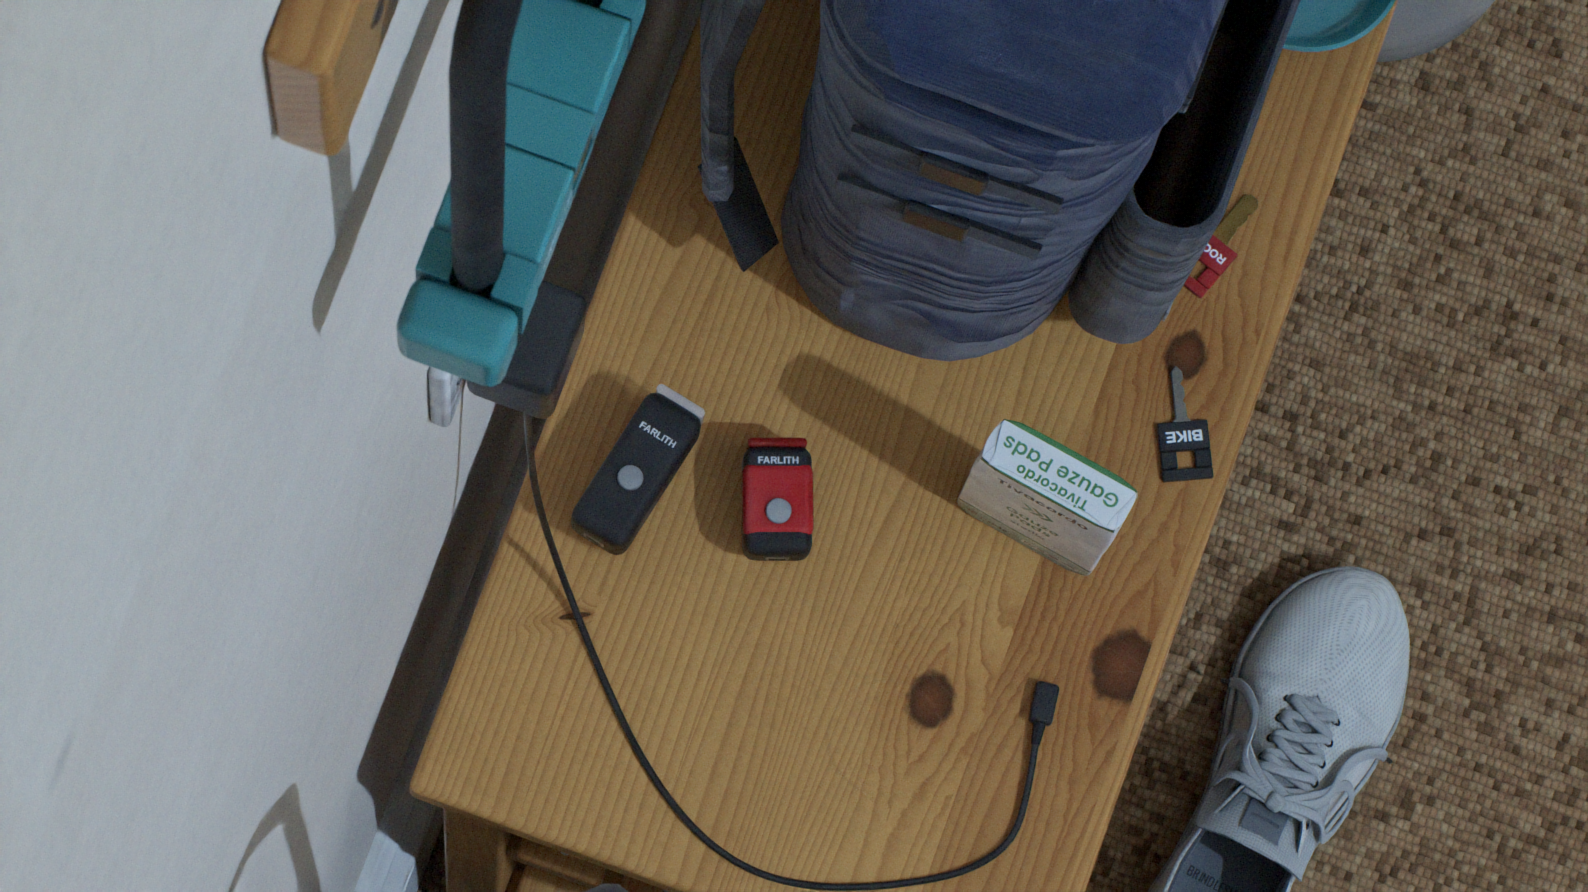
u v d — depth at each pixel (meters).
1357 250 2.706
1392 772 2.650
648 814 2.161
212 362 1.231
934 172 1.887
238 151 1.144
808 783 2.164
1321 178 2.217
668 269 2.209
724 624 2.178
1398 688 2.622
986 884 2.155
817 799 2.162
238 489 1.380
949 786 2.163
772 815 2.161
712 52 1.995
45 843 1.246
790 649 2.175
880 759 2.166
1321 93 2.225
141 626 1.279
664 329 2.204
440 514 2.141
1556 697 2.658
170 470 1.226
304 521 1.588
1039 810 2.161
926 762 2.166
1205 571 2.671
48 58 0.873
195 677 1.442
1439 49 2.728
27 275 0.929
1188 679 2.660
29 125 0.878
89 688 1.223
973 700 2.171
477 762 2.166
